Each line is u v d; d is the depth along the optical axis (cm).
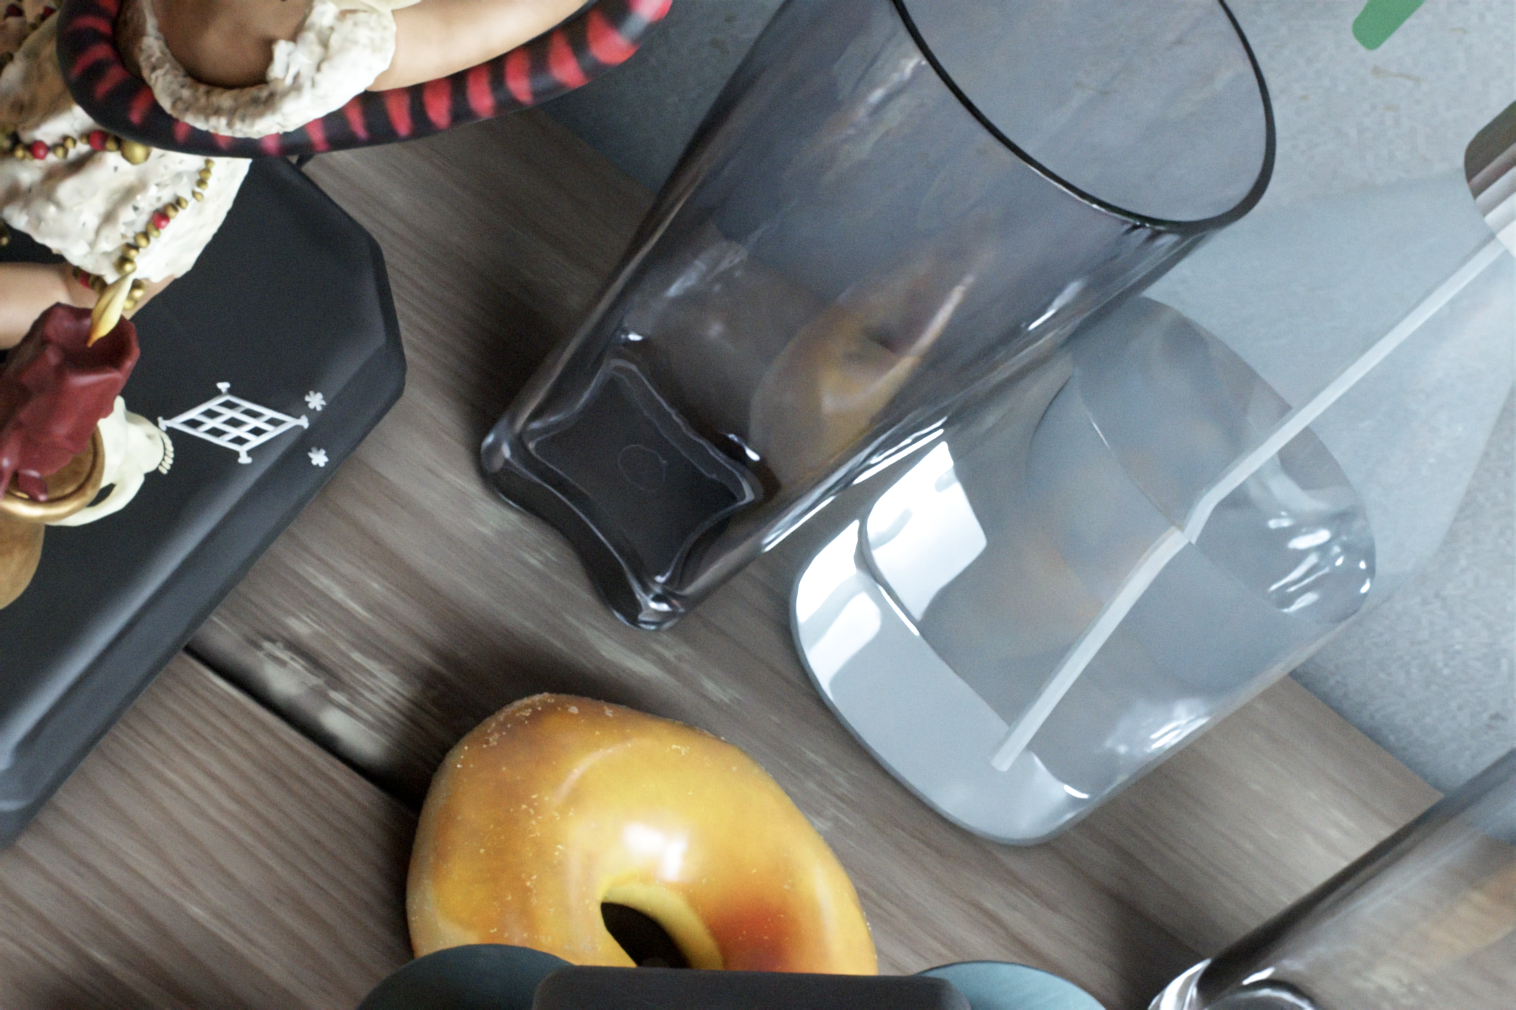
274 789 49.0
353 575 52.5
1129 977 58.2
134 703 48.3
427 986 26.8
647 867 50.1
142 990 45.5
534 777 48.9
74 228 43.4
